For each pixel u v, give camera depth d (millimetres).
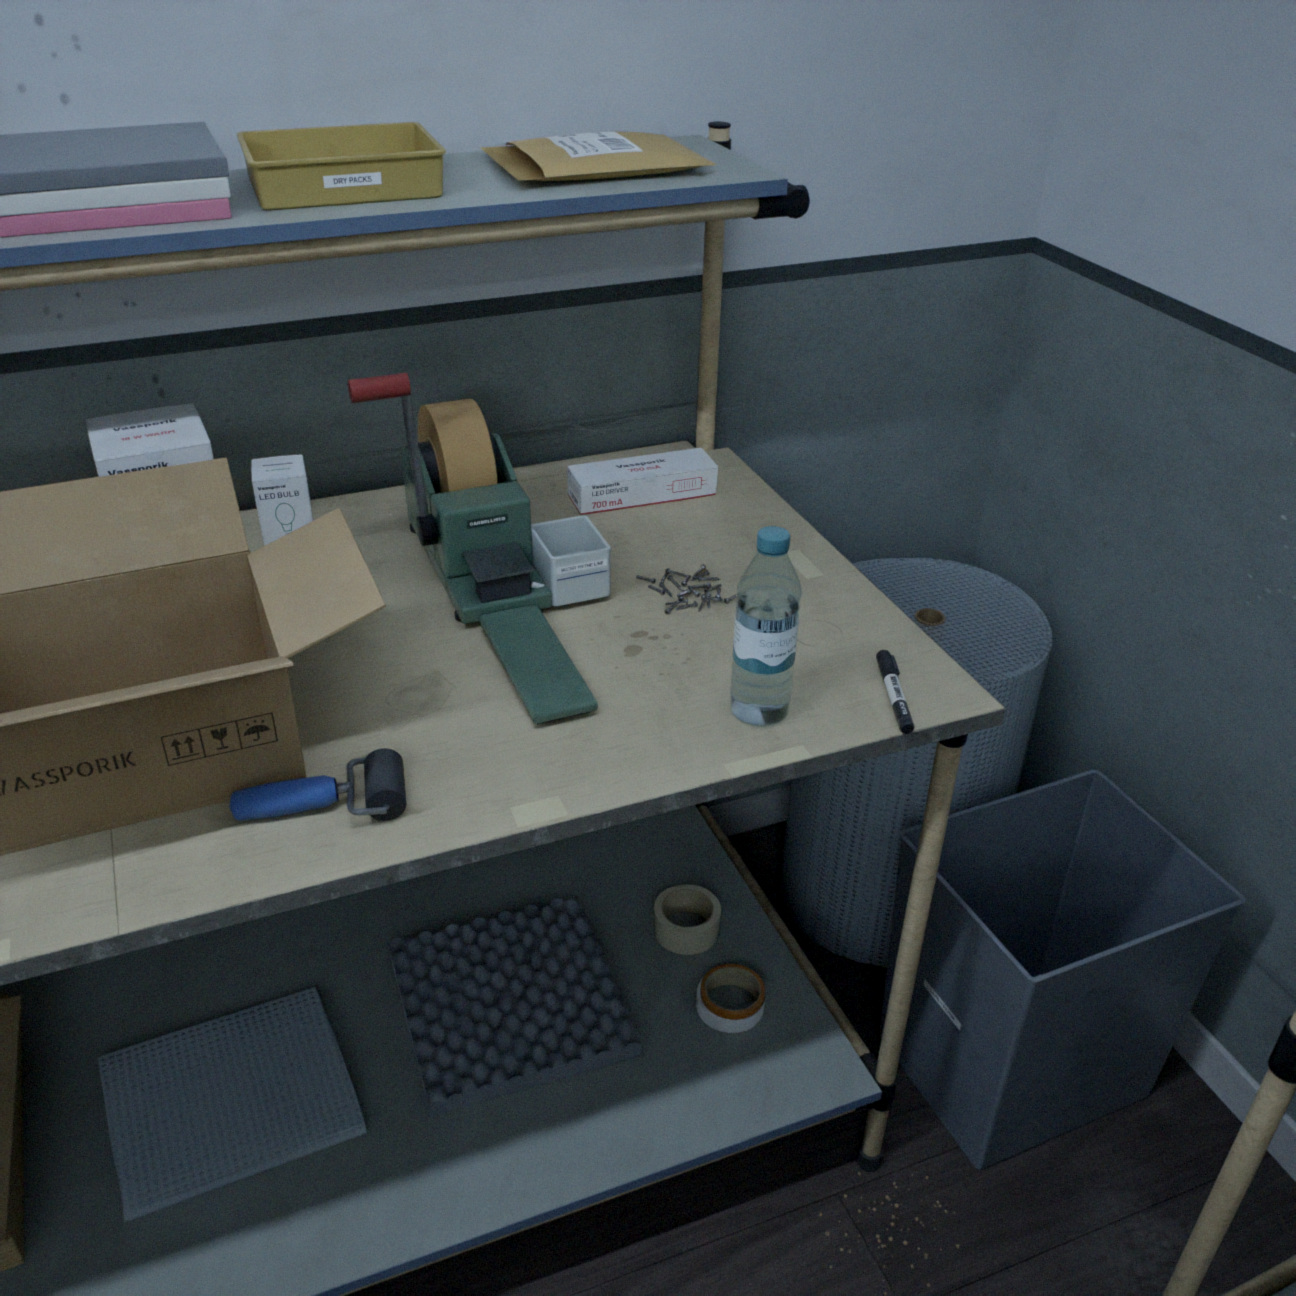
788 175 1747
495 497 1469
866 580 1557
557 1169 1607
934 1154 1857
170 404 1593
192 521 1295
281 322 1591
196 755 1156
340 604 1179
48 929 1059
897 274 1901
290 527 1554
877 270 1884
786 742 1285
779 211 1474
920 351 1994
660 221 1427
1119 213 1784
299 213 1300
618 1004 1789
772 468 2007
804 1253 1727
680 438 1910
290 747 1192
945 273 1933
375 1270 1493
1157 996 1749
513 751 1266
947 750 1391
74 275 1227
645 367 1823
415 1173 1600
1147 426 1816
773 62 1653
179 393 1590
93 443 1413
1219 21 1562
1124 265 1795
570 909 1947
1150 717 1935
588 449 1860
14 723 969
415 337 1668
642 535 1645
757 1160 1845
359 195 1327
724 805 2379
